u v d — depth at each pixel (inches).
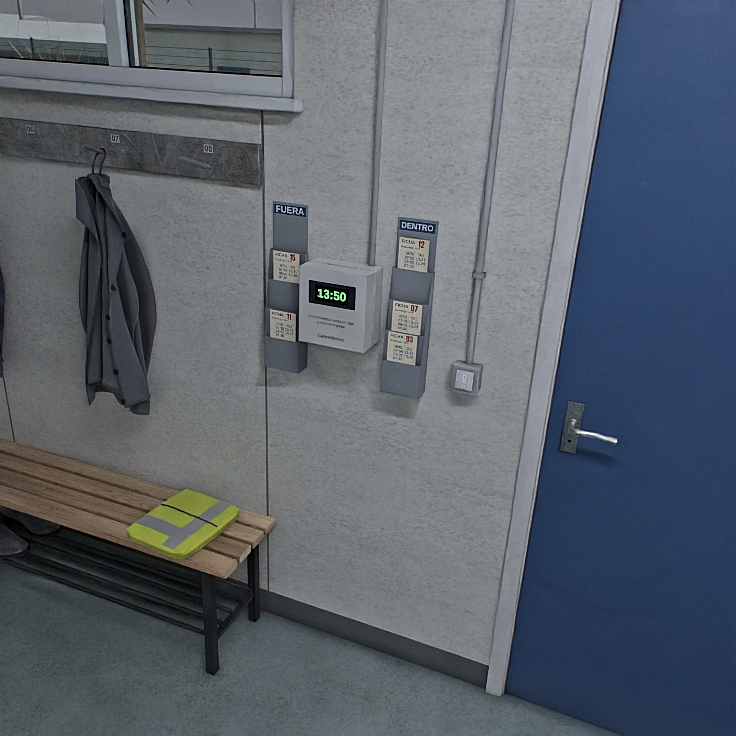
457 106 66.03
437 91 66.25
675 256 63.49
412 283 73.18
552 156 64.38
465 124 66.32
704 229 61.85
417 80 66.59
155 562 106.17
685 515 71.76
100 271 82.80
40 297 95.74
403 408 79.98
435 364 76.44
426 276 72.31
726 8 55.85
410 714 85.82
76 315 94.39
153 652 92.85
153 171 80.64
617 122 61.48
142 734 81.65
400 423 80.85
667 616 76.60
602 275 66.48
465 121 66.23
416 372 74.92
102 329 84.51
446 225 70.46
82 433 102.28
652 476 71.62
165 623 97.68
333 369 81.75
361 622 94.26
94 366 86.19
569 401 71.99
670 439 69.57
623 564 76.40
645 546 74.66
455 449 79.27
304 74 70.60
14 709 84.10
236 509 91.82
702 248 62.44
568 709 86.22
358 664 92.56
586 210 64.98
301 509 91.34
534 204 66.48
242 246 80.56
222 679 89.29
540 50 61.73
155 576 106.46
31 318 97.84
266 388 86.52
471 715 86.17
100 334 85.49
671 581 74.95
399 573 88.82
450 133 67.14
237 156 75.84
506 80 63.62
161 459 97.98
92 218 79.87
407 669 92.21
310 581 95.29
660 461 70.75
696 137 59.64
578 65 61.02
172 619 90.60
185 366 90.27
